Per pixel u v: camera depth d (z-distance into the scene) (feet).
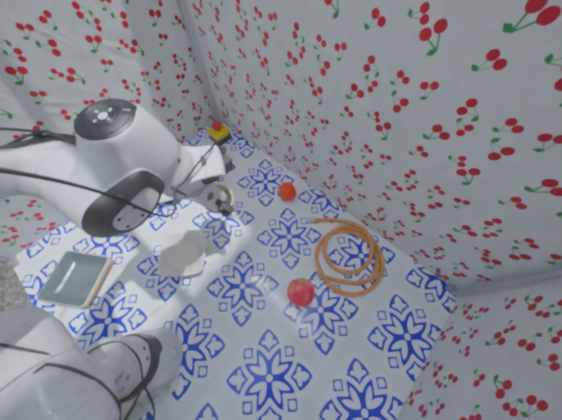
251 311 2.180
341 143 1.991
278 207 2.709
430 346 2.034
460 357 1.673
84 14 1.781
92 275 2.333
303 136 2.290
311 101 1.908
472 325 1.792
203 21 2.185
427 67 1.202
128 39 2.067
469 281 2.043
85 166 0.883
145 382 1.582
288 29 1.614
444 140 1.385
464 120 1.246
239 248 2.476
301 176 2.845
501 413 1.186
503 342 1.457
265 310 2.183
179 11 2.231
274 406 1.851
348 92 1.615
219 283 2.305
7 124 1.829
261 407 1.849
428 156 1.522
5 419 0.862
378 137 1.691
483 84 1.097
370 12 1.215
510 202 1.366
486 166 1.324
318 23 1.441
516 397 1.178
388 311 2.169
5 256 2.336
